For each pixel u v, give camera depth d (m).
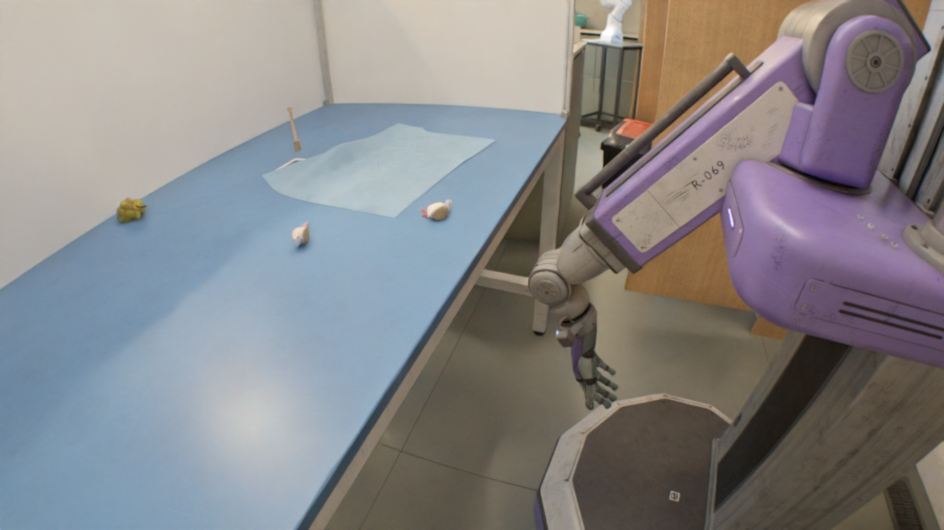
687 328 1.531
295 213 0.649
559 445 0.948
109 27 0.578
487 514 0.983
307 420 0.331
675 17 0.991
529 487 1.046
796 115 0.324
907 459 0.364
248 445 0.305
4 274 0.489
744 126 0.359
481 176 0.743
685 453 0.840
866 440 0.382
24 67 0.450
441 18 1.055
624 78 3.314
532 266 1.897
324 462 0.298
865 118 0.264
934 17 0.276
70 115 0.559
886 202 0.303
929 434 0.333
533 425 1.216
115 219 0.685
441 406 1.283
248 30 0.926
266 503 0.263
